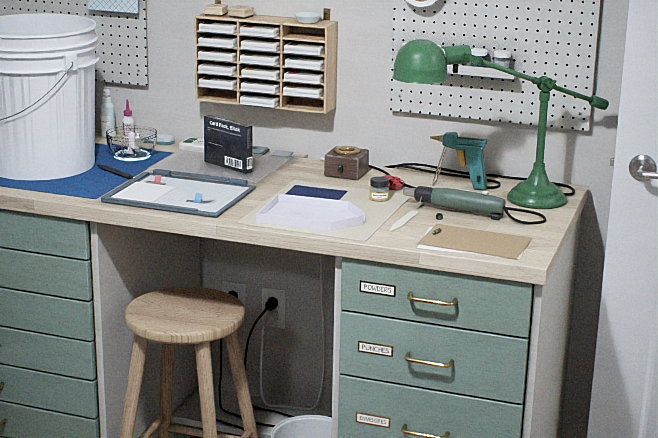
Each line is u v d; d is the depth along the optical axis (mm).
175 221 2752
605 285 2958
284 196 2849
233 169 3038
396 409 2727
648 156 2824
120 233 2977
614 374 3018
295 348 3470
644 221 2877
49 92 2921
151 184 2949
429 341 2649
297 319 3439
